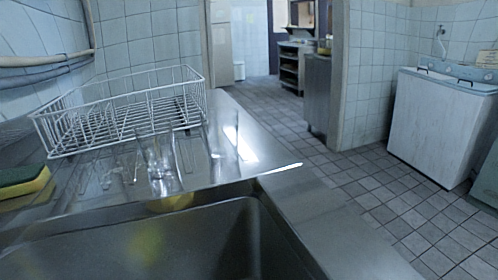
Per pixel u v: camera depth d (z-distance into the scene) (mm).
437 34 1607
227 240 424
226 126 573
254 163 424
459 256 1037
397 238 1228
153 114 629
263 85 4463
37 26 619
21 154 444
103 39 1145
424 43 1829
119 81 1285
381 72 2005
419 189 1604
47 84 624
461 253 1052
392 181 1733
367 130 2216
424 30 1787
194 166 420
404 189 1627
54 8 730
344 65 1819
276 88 4241
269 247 385
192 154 458
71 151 462
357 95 2001
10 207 306
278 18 4846
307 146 2301
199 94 603
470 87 1239
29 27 586
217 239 414
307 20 4054
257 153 454
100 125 628
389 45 1922
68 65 723
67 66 722
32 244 287
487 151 1497
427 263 1031
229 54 4168
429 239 1170
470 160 1463
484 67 1362
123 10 1125
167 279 410
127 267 367
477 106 1215
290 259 309
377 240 254
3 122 429
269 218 361
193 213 376
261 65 5152
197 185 370
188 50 1378
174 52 1351
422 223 1295
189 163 425
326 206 318
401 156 1944
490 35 1362
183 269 414
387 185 1692
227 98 778
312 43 3428
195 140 512
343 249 250
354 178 1806
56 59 637
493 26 1344
